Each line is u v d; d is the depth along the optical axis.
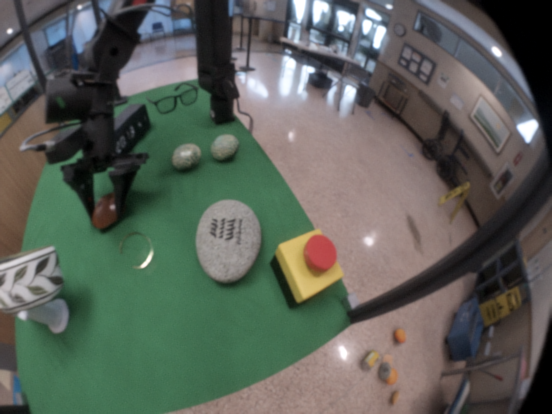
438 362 0.717
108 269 0.267
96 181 0.356
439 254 1.189
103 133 0.225
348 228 1.319
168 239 0.291
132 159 0.255
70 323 0.224
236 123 0.441
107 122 0.225
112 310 0.239
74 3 2.671
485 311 0.515
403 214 1.410
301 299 0.202
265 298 0.251
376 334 0.942
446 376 0.621
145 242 0.289
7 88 0.306
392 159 1.846
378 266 1.167
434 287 0.096
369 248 1.238
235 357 0.216
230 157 0.357
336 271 0.210
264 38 5.171
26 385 0.159
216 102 0.392
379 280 1.116
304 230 0.299
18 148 0.466
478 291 0.703
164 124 0.445
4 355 0.624
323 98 2.500
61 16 2.895
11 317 0.523
